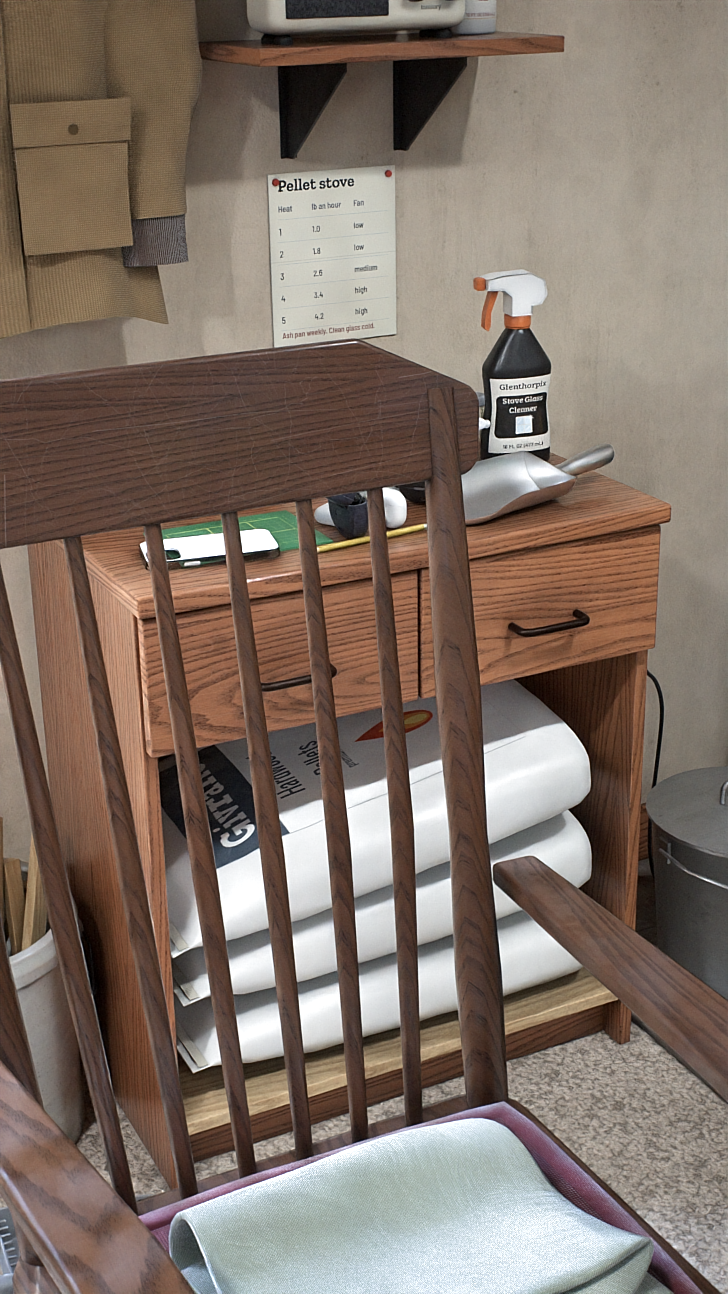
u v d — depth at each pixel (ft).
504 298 7.224
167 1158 6.964
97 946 7.371
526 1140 4.853
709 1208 6.862
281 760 7.323
